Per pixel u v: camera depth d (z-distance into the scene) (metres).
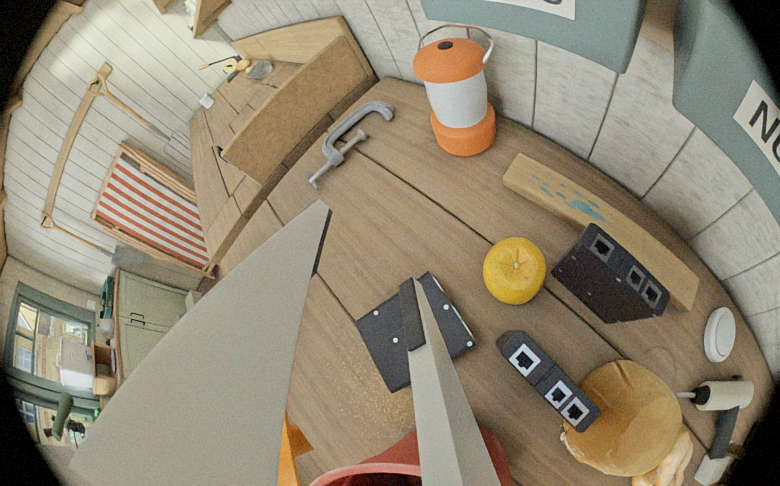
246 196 0.501
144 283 1.390
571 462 0.154
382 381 0.269
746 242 0.071
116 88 0.653
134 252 1.230
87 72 0.413
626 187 0.233
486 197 0.302
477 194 0.308
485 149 0.319
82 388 0.493
